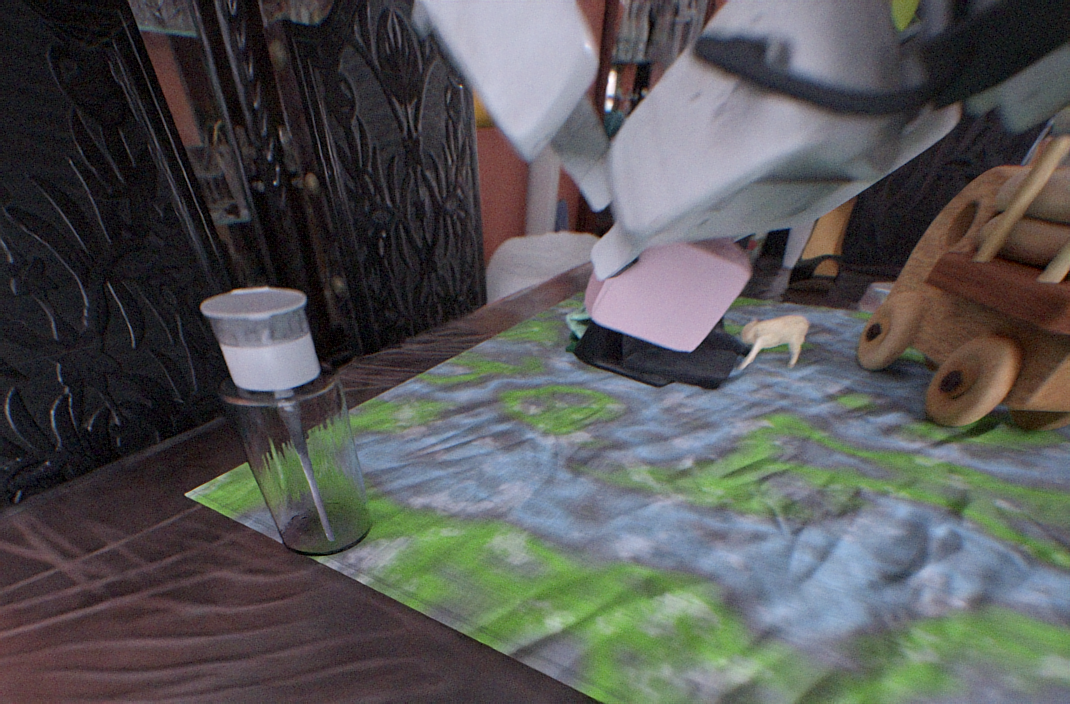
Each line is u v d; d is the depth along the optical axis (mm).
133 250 468
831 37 138
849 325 613
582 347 521
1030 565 274
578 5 2817
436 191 778
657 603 254
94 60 406
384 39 619
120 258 461
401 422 419
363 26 591
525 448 382
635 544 291
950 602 253
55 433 464
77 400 469
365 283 715
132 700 215
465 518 313
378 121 648
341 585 269
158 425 538
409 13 639
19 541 302
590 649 232
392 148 680
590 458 369
